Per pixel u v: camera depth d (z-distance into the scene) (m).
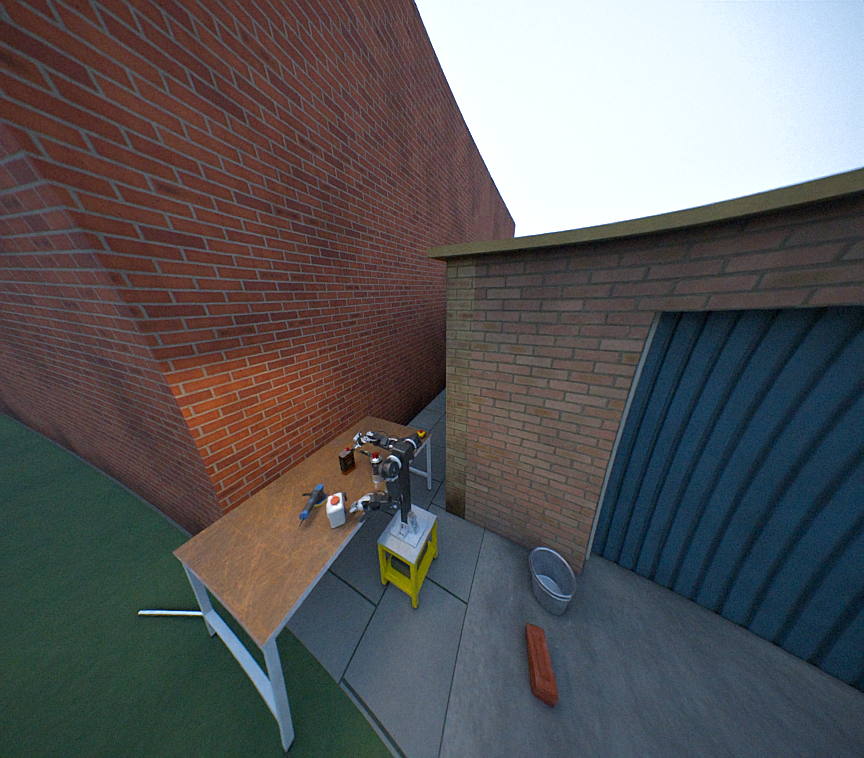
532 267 1.385
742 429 1.404
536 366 1.549
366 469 1.949
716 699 1.491
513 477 1.898
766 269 1.053
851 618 1.514
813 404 1.279
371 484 1.798
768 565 1.565
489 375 1.717
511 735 1.331
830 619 1.546
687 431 1.495
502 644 1.568
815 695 1.571
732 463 1.463
